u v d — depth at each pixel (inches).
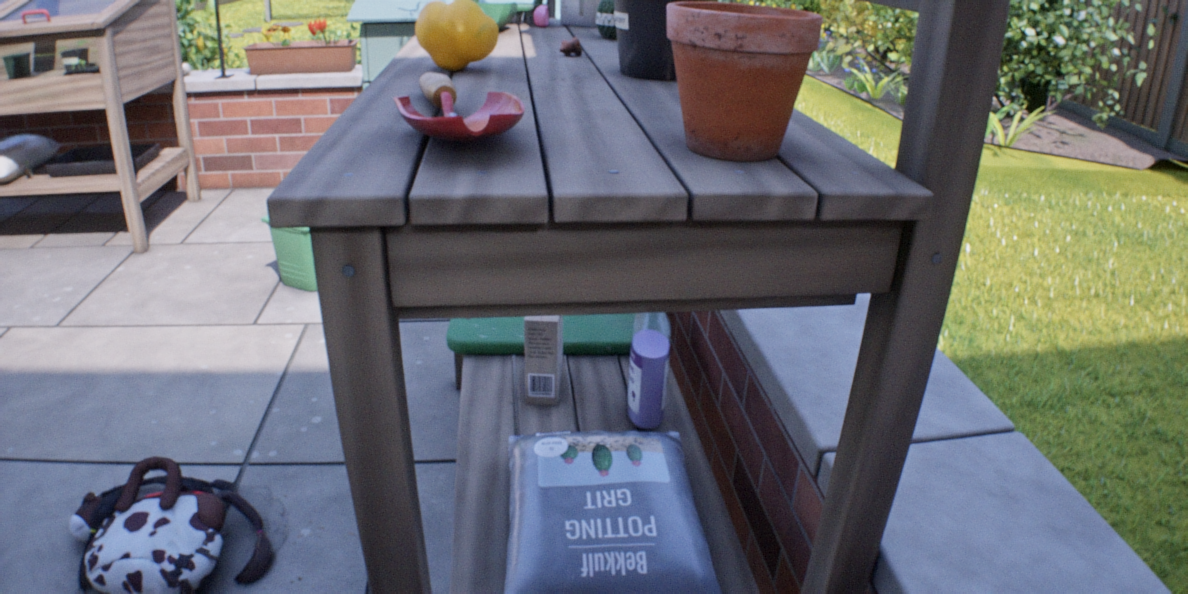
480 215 17.05
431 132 18.53
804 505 35.17
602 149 20.86
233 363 67.61
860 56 289.62
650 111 25.74
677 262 19.71
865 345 22.89
